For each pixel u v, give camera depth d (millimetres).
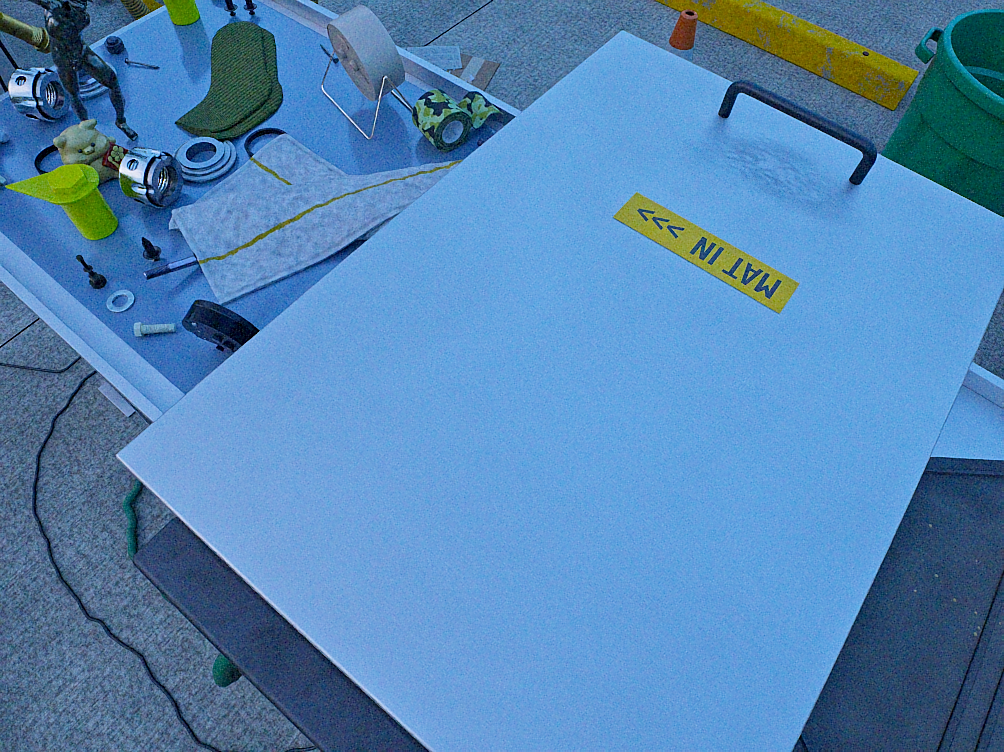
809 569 413
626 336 497
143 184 696
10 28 893
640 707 369
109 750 1251
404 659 377
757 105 643
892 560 570
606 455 447
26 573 1412
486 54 2402
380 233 538
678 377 481
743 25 2493
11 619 1362
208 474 428
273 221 709
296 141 794
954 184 1703
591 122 618
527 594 399
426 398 463
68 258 703
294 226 711
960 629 541
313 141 809
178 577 446
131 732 1269
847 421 468
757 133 622
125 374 637
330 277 513
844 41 2384
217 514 415
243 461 434
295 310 496
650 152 601
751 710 371
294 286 696
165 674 1326
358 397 461
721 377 482
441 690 370
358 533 413
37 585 1400
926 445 461
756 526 426
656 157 598
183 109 830
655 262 535
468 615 391
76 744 1253
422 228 543
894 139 1846
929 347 504
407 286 512
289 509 419
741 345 497
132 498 1492
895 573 564
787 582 408
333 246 711
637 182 580
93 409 1618
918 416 473
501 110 826
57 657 1330
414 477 434
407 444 445
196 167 759
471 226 546
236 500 420
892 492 442
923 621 544
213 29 919
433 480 433
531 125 612
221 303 676
